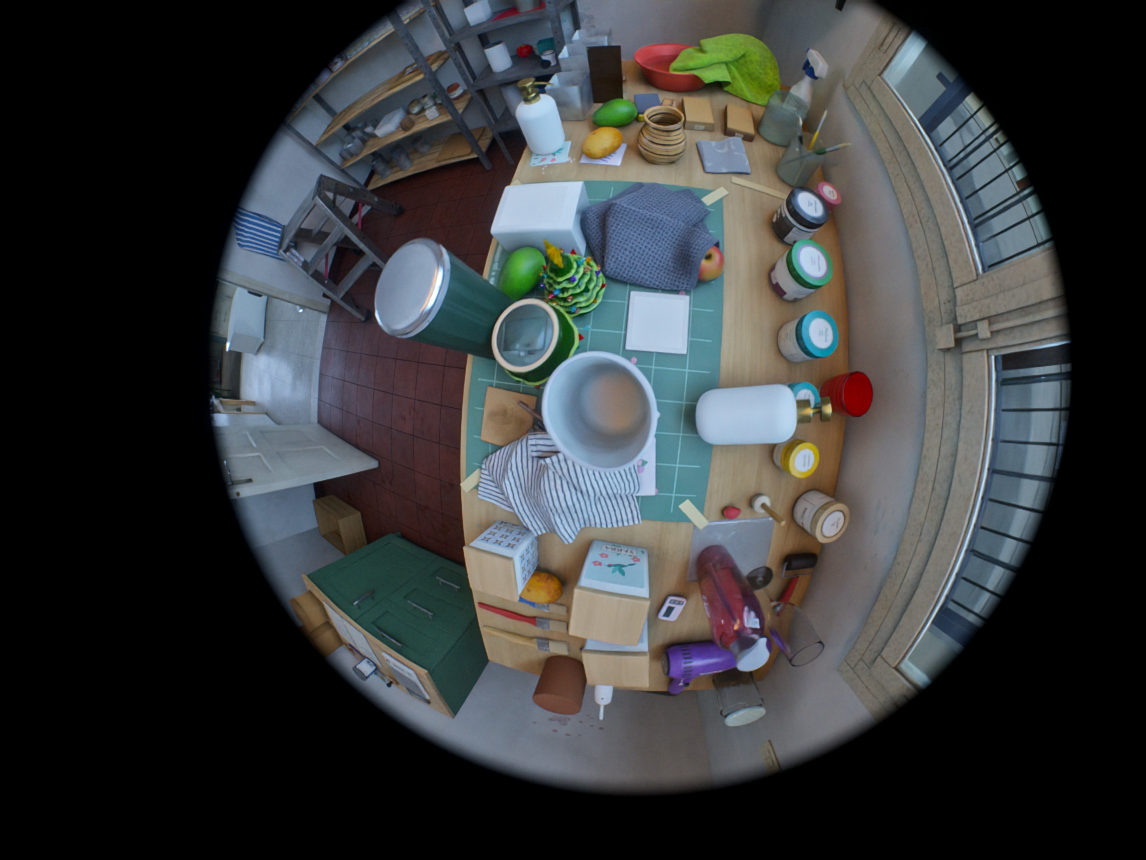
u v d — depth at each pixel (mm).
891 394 342
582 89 424
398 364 1247
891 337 350
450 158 1215
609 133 444
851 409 395
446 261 204
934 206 208
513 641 388
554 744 354
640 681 258
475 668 615
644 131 424
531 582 374
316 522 998
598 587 295
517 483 403
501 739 305
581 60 398
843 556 359
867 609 243
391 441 1206
